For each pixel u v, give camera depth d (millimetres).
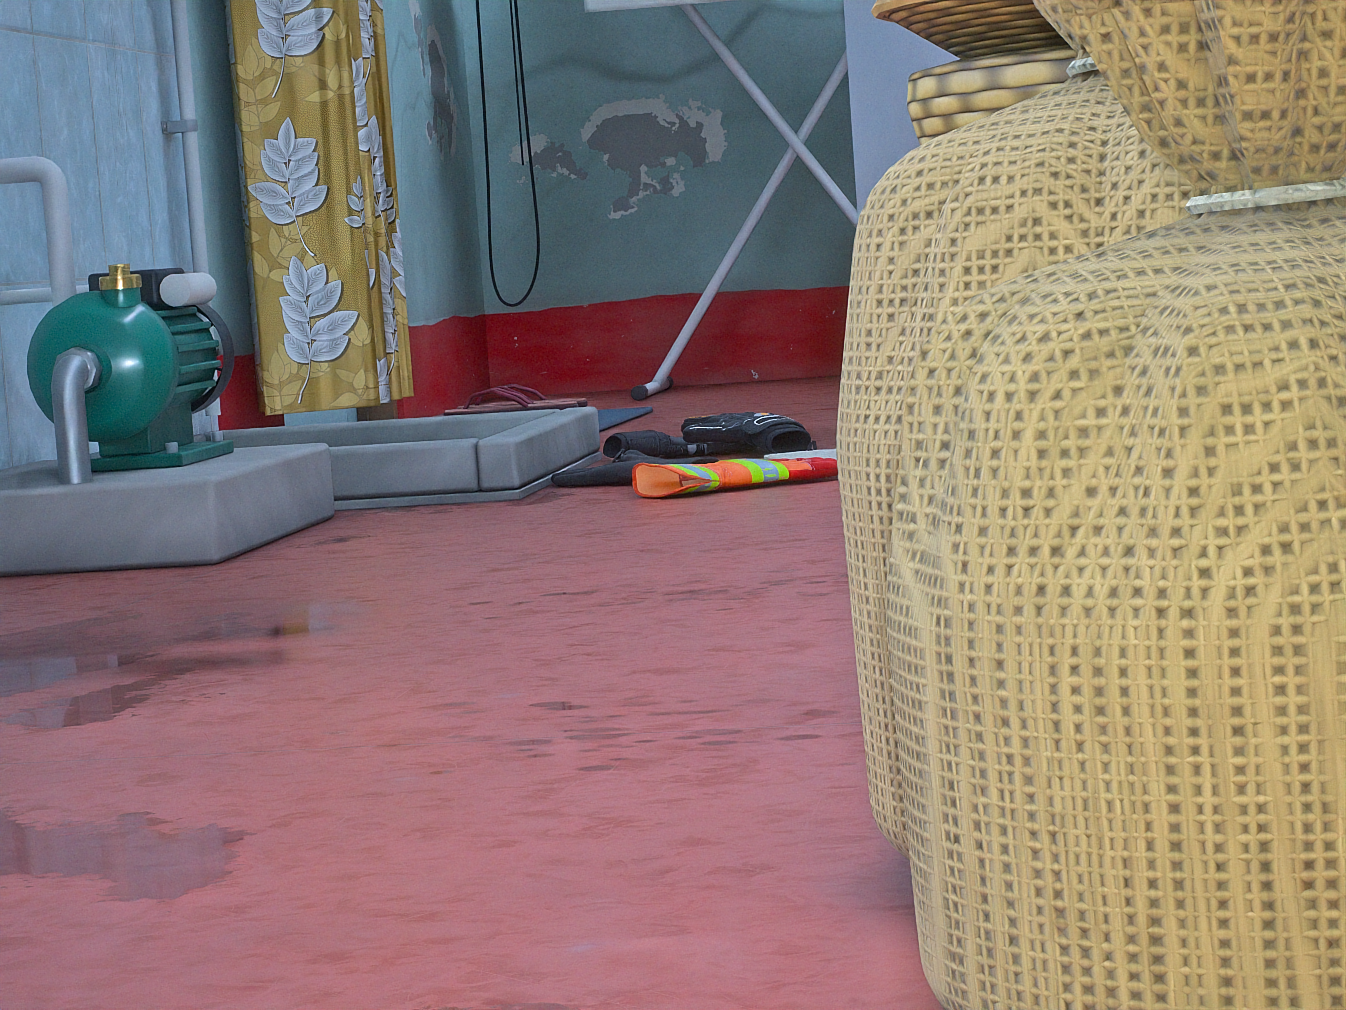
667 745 1800
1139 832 936
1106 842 943
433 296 5803
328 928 1369
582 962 1269
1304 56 991
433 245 5829
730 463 3587
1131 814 937
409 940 1334
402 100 5642
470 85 6225
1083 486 952
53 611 2785
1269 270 957
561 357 6253
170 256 4197
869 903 1341
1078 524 949
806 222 6156
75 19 3864
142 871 1532
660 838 1521
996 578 964
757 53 6137
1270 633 913
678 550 2927
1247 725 917
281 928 1377
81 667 2364
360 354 4436
